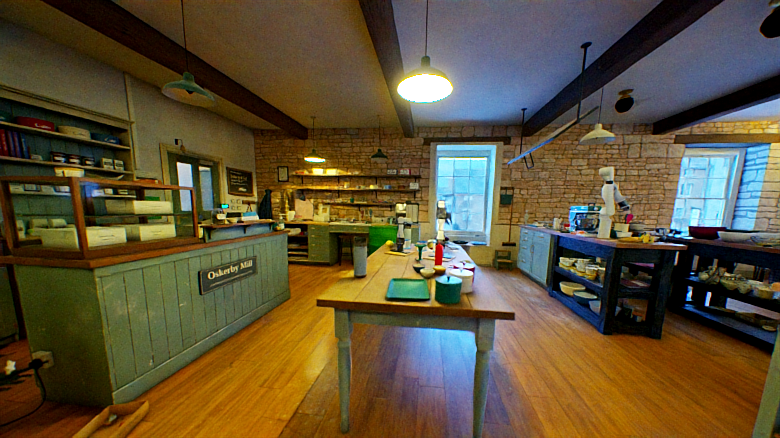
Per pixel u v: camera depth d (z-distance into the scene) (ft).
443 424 4.352
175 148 12.004
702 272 8.974
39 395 4.805
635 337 7.516
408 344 6.867
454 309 3.375
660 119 13.812
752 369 6.083
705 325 8.423
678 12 5.679
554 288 10.783
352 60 8.840
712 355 6.648
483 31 7.257
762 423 3.996
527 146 15.310
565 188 15.372
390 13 6.215
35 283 4.338
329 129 16.661
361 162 16.701
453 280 3.662
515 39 7.569
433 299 3.679
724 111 10.923
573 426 4.367
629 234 7.998
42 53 7.863
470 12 6.564
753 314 8.255
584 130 14.810
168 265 5.333
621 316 8.309
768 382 3.944
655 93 10.810
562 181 15.341
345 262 16.681
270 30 7.404
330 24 7.107
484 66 9.038
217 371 5.599
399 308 3.470
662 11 6.077
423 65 5.476
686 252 9.058
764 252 7.008
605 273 7.624
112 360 4.434
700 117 11.847
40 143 7.710
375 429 4.226
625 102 10.517
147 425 4.210
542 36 7.413
